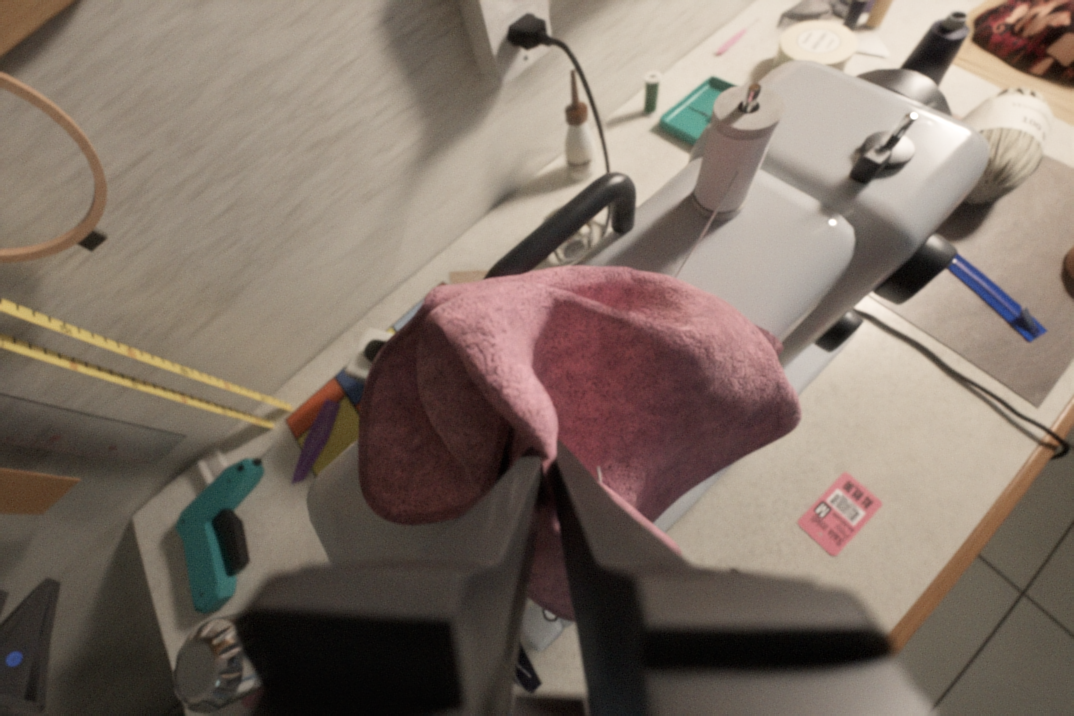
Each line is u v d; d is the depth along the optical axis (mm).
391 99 381
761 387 149
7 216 254
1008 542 860
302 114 340
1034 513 868
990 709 757
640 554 68
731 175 157
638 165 548
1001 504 321
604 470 148
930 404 362
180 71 269
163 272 348
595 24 473
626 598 51
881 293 210
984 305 383
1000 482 327
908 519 333
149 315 364
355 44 330
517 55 393
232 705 387
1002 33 483
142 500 502
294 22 293
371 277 514
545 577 131
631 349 131
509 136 506
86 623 580
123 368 378
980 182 382
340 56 329
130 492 480
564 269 150
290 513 457
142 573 594
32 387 332
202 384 452
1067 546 829
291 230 403
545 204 555
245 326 440
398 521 144
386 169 427
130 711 884
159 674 856
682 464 173
